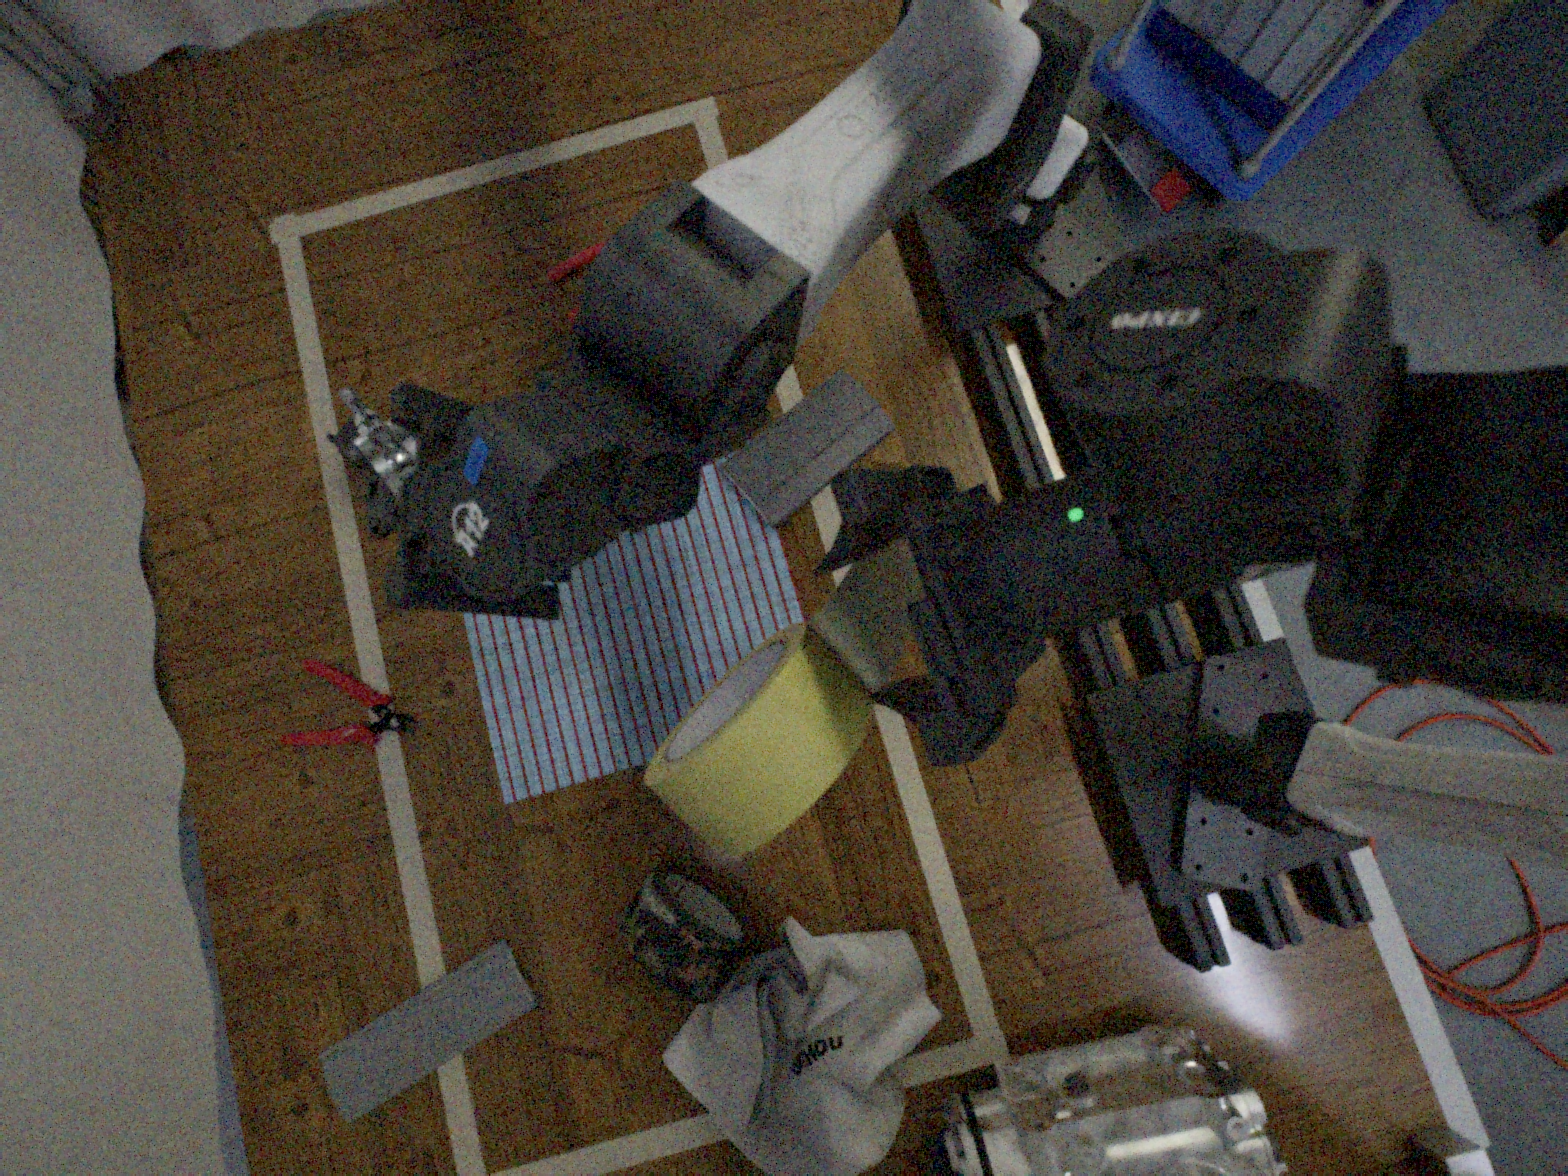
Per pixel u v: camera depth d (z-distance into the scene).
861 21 0.809
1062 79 0.333
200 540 0.733
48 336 0.697
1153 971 0.648
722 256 0.296
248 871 0.681
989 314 0.711
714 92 0.799
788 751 0.290
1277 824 0.532
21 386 0.653
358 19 0.825
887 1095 0.609
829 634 0.336
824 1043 0.611
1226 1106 0.506
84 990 0.561
